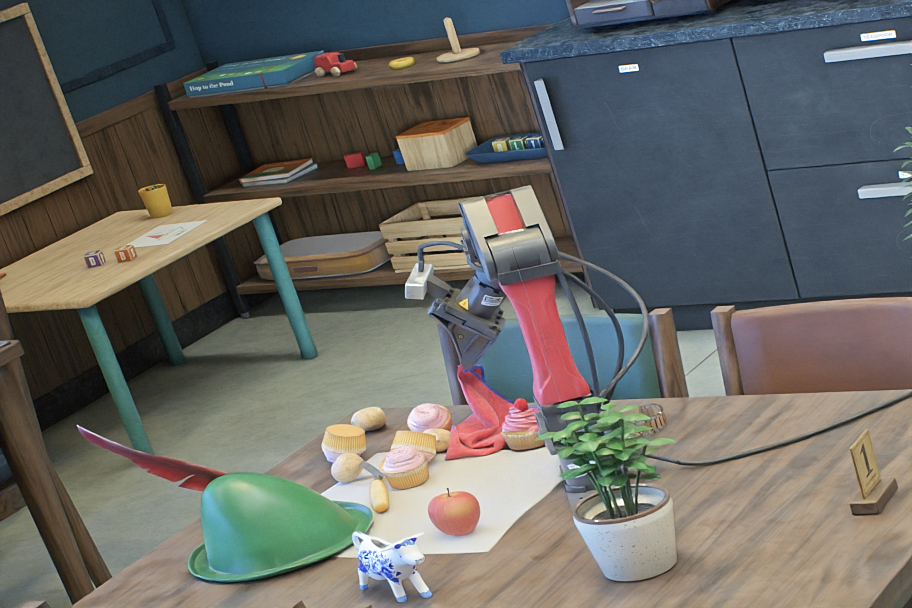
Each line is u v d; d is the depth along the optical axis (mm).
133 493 5635
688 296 5806
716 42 5432
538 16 6389
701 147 5584
